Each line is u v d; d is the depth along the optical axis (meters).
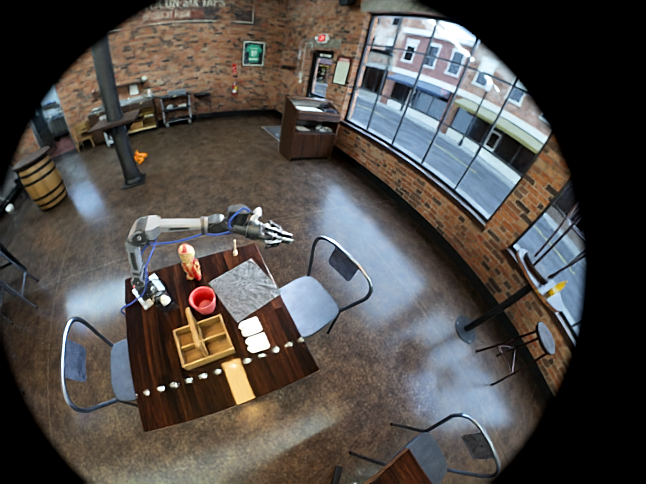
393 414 1.312
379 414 1.312
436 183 2.411
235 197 2.676
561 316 1.223
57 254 1.728
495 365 1.587
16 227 1.843
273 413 1.270
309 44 3.320
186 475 0.899
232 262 1.082
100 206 2.318
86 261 1.756
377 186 3.456
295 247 2.249
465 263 2.353
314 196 2.914
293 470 1.028
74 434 0.821
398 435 1.204
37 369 0.985
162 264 1.893
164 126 4.561
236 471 0.981
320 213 2.680
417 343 1.715
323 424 1.251
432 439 0.841
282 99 5.227
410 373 1.532
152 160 3.215
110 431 0.940
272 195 2.796
